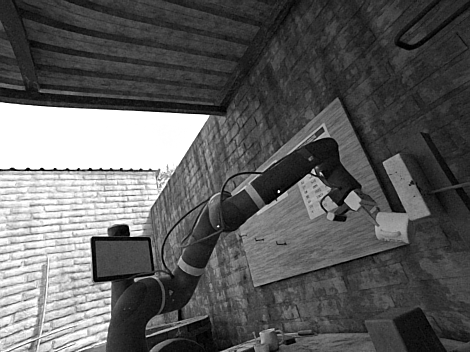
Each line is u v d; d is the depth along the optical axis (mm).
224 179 2279
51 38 1411
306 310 1506
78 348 3190
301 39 1525
